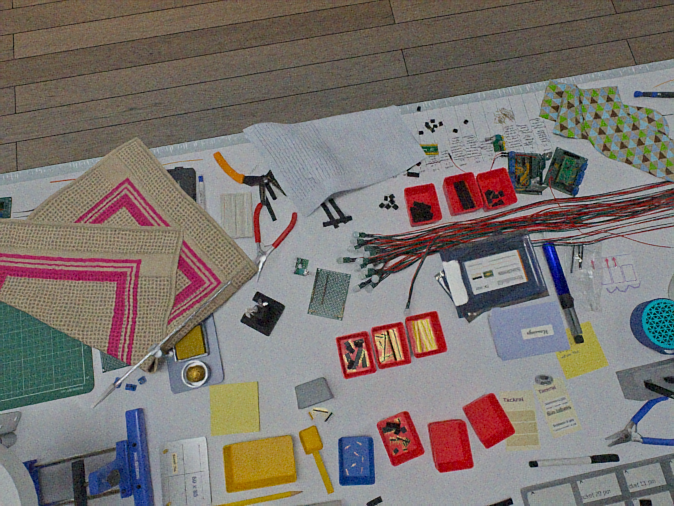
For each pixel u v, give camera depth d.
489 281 0.776
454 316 0.779
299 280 0.794
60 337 0.769
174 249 0.795
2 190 0.834
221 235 0.800
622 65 1.740
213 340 0.760
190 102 1.709
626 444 0.731
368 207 0.824
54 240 0.803
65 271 0.790
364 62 1.746
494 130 0.859
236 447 0.730
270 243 0.809
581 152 0.848
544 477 0.720
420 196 0.827
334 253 0.805
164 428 0.739
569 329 0.773
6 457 0.466
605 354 0.764
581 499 0.690
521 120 0.863
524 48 1.758
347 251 0.806
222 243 0.799
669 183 0.833
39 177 0.839
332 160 0.802
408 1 1.809
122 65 1.746
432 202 0.818
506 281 0.776
